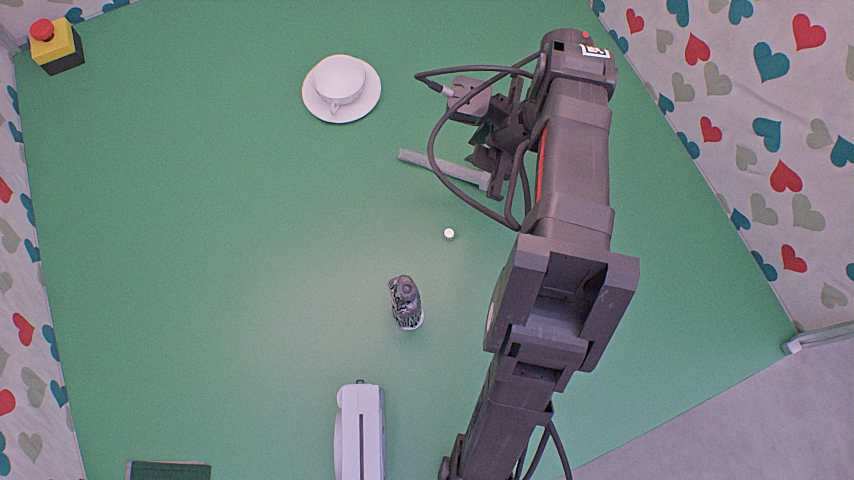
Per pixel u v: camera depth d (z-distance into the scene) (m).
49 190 0.796
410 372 0.718
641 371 0.723
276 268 0.762
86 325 0.728
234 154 0.822
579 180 0.390
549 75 0.459
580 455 0.686
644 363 0.727
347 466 0.566
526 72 0.522
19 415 0.581
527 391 0.427
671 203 0.809
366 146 0.831
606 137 0.421
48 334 0.707
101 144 0.825
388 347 0.728
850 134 0.555
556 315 0.386
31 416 0.602
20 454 0.556
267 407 0.698
